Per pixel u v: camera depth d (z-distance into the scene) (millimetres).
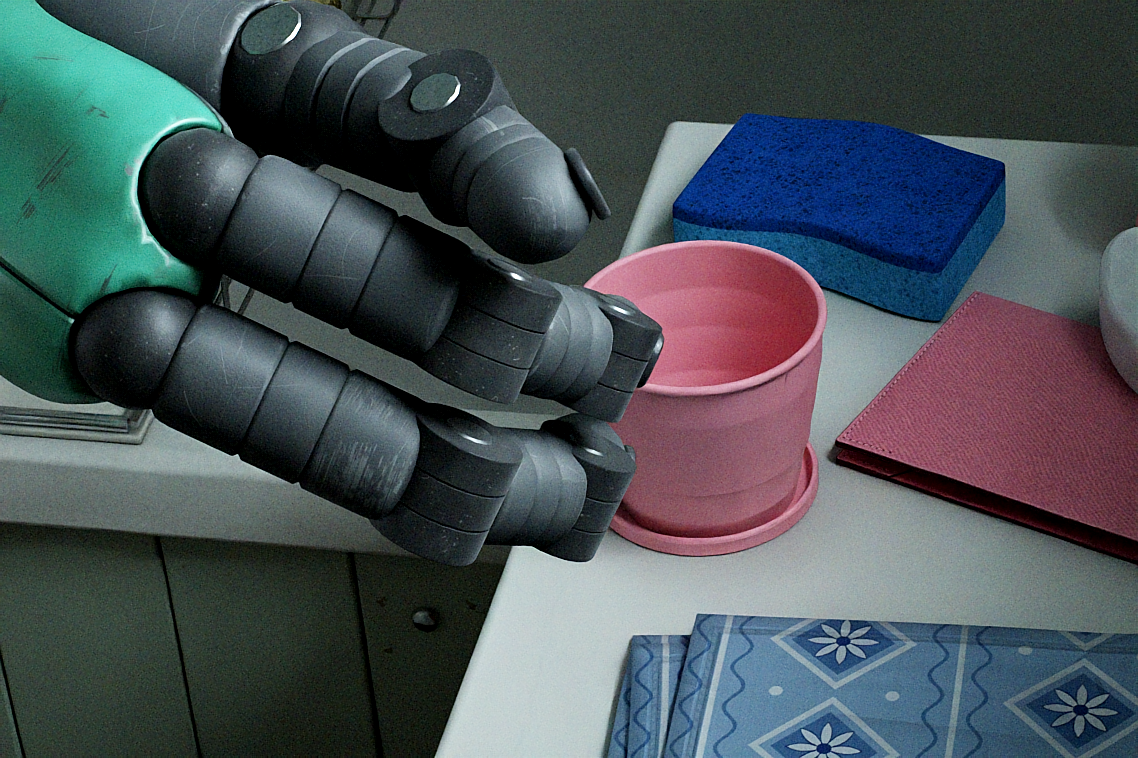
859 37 2040
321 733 1620
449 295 607
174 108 617
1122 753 965
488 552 1506
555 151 594
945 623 1030
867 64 2049
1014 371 1112
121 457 1526
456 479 612
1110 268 1105
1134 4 1972
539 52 2099
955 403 1100
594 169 2136
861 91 2061
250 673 1606
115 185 611
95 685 1635
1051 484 1064
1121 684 986
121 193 610
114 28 641
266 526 1526
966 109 2047
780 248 1170
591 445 649
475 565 1535
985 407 1097
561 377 623
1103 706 979
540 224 589
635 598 1050
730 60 2071
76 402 630
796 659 1005
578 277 2180
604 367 630
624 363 634
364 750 1621
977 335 1129
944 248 1141
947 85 2042
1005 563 1050
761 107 2084
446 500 613
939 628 1011
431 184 608
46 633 1621
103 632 1612
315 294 609
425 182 612
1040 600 1035
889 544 1062
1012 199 1209
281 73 629
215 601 1583
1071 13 1991
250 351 612
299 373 612
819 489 1086
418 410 618
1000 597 1038
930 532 1065
